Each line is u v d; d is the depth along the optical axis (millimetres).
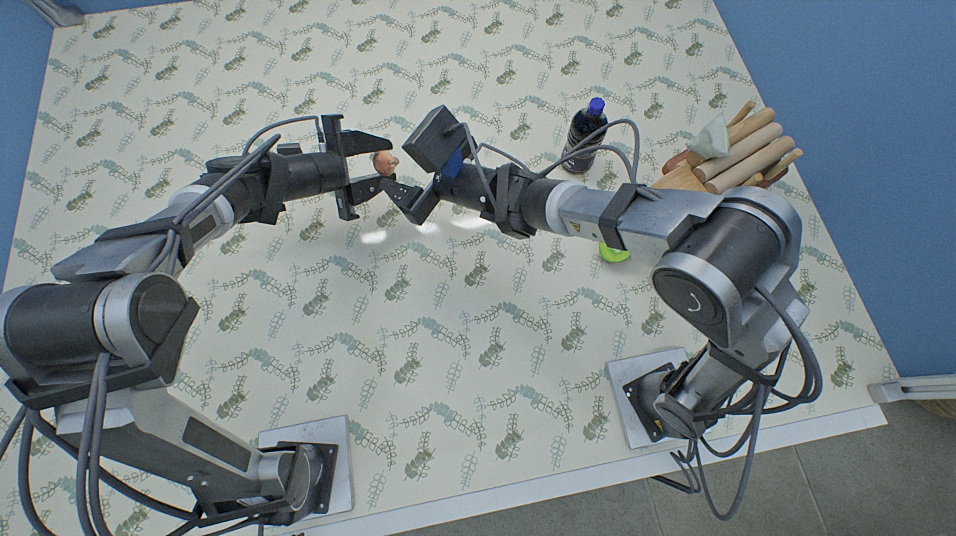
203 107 824
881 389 636
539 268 720
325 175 558
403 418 638
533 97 840
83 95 831
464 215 752
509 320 690
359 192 613
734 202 303
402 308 695
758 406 339
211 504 446
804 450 1429
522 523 1350
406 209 554
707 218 309
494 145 801
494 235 740
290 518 508
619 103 837
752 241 282
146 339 285
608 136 811
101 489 603
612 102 837
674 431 562
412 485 608
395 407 643
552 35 894
